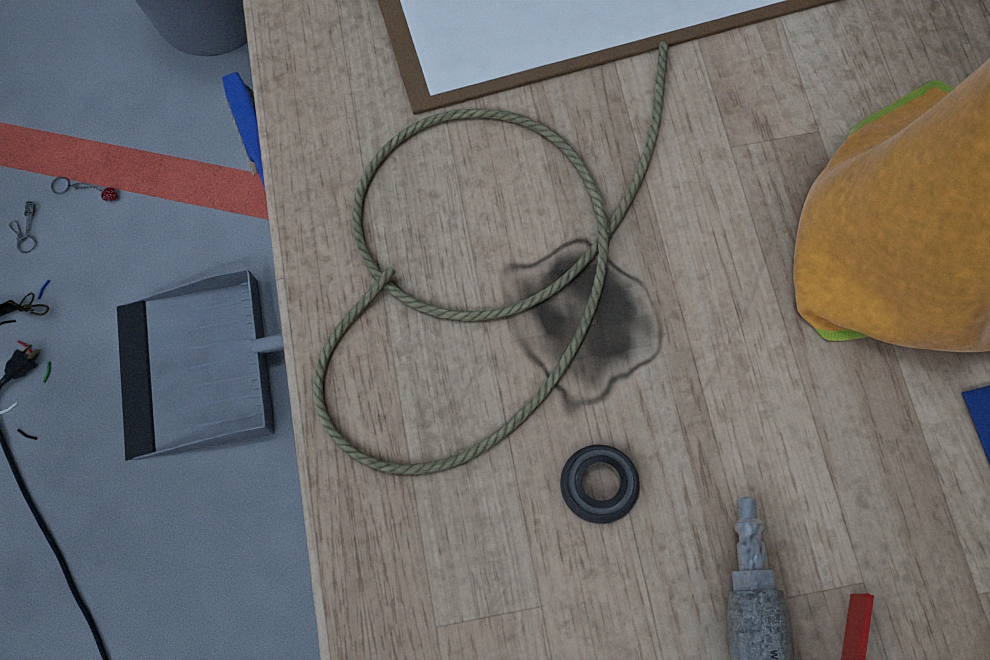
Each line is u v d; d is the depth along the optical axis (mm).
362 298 407
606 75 447
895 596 367
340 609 370
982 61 445
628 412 394
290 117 444
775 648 339
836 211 381
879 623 364
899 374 396
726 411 393
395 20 457
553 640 365
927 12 455
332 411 397
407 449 391
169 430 1272
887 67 445
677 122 438
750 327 405
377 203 428
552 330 406
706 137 435
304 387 400
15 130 1435
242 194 1390
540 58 447
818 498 380
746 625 344
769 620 342
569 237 420
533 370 401
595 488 384
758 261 415
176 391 1290
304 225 425
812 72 445
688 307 408
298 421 396
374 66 452
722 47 451
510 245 420
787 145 433
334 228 424
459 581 373
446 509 382
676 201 425
